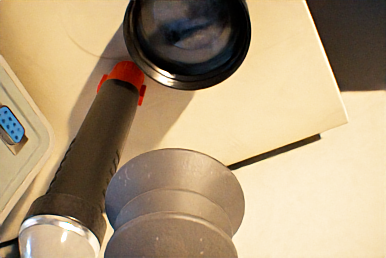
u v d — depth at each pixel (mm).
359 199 233
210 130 276
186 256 51
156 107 267
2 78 228
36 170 244
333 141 281
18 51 248
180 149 61
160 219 51
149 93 261
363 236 213
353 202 234
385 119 271
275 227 250
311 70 241
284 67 241
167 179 60
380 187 231
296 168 280
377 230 211
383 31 354
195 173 60
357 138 271
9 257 389
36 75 258
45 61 251
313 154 282
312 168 272
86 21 232
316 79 245
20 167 235
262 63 241
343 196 241
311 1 484
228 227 59
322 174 263
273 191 275
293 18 221
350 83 322
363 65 331
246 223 265
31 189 330
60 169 163
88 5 225
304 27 224
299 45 232
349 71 335
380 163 245
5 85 230
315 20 440
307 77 244
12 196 225
